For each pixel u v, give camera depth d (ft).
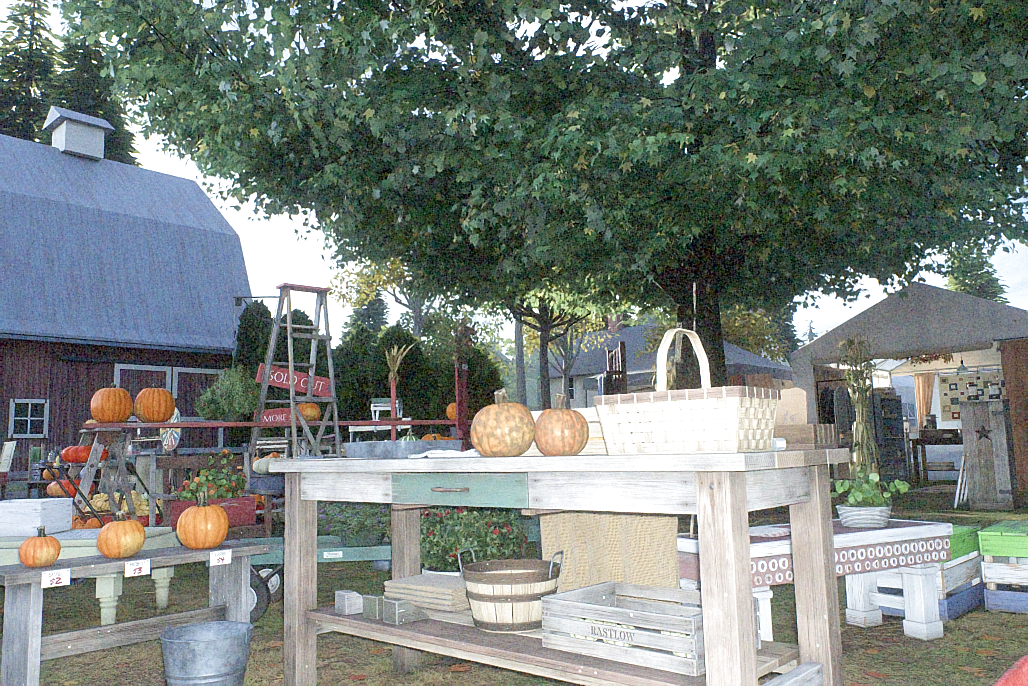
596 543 8.684
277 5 21.455
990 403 29.977
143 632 9.917
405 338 62.206
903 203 23.946
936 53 18.181
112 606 12.685
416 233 28.687
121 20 23.634
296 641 8.756
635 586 7.533
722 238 30.718
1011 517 26.402
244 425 22.261
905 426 51.318
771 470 6.139
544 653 6.727
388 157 24.105
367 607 8.362
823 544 6.568
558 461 6.374
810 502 6.640
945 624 11.582
